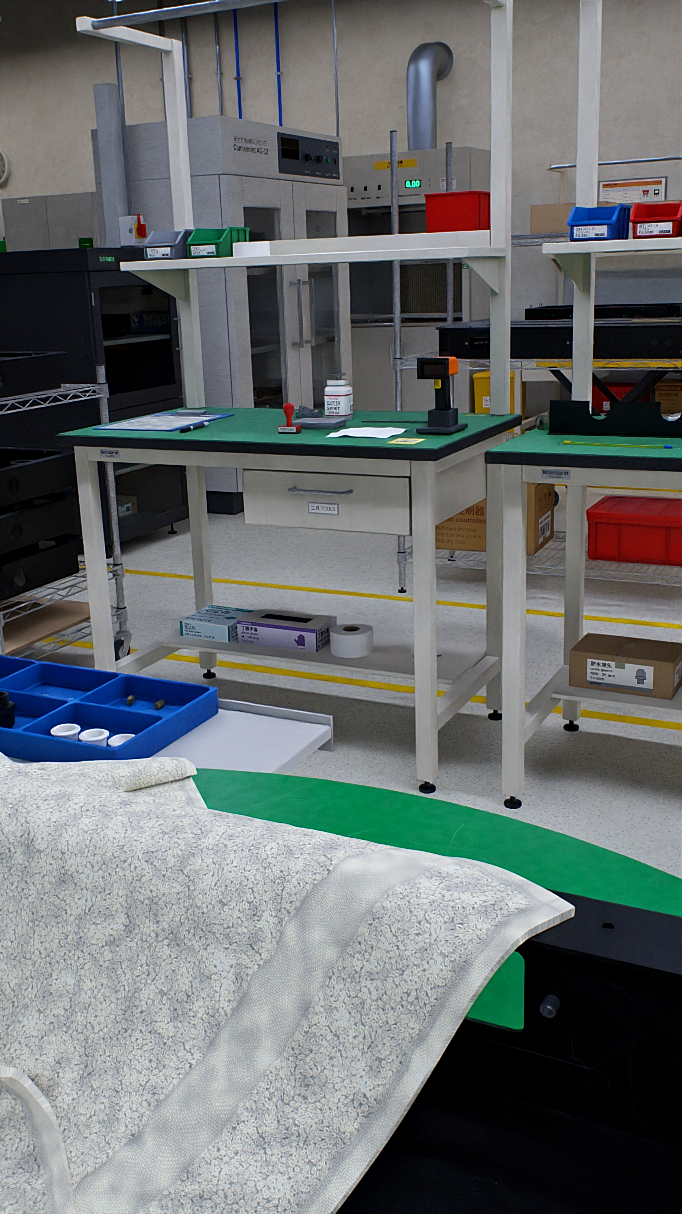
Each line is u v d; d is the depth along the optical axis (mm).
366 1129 393
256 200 5547
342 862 434
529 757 2834
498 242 2758
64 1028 451
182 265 2870
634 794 2618
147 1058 429
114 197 5327
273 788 752
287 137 5786
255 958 428
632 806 2561
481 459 2861
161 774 750
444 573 4552
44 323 4776
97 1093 430
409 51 7997
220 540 5256
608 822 2492
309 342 6090
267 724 997
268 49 8451
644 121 7441
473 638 3749
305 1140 398
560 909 405
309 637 3060
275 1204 389
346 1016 409
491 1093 464
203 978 433
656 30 7272
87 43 9109
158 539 5322
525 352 3898
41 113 9468
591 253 2671
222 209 5355
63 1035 450
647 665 2649
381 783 2721
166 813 483
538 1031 446
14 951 476
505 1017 515
